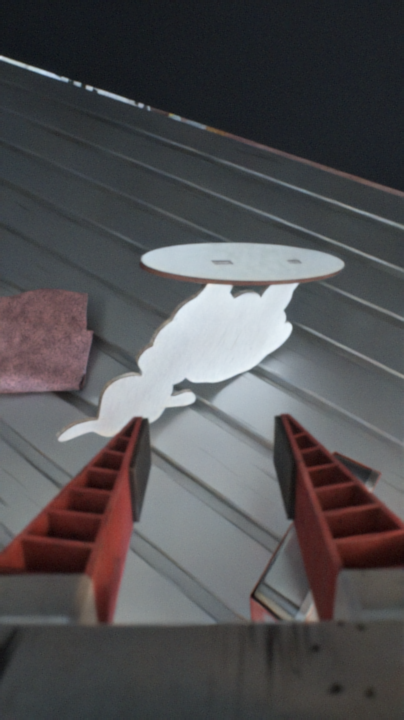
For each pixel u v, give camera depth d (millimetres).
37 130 535
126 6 466
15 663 61
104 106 553
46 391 337
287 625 66
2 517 289
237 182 453
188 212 434
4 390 331
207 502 296
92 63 551
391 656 61
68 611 77
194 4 420
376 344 336
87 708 56
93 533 108
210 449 302
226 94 466
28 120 556
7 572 90
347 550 98
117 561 113
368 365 335
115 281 393
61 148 511
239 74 442
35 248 442
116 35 499
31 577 84
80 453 308
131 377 263
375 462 289
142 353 253
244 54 424
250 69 431
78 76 582
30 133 533
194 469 296
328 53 379
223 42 428
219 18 415
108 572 103
